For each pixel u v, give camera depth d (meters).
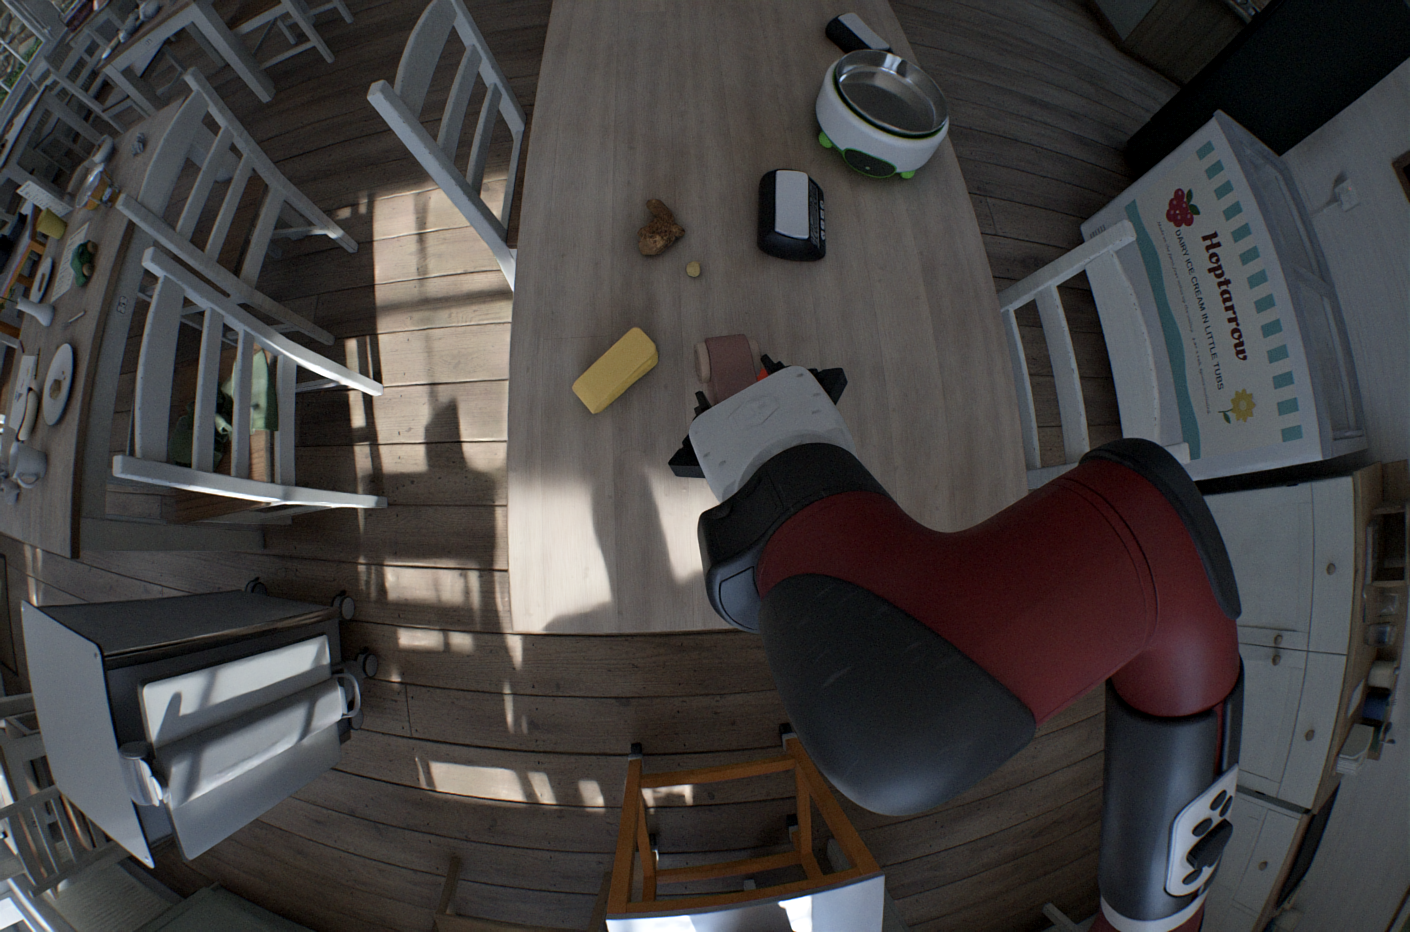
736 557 0.235
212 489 0.641
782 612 0.187
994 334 0.632
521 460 0.590
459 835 1.146
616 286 0.628
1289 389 0.652
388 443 1.346
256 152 0.875
